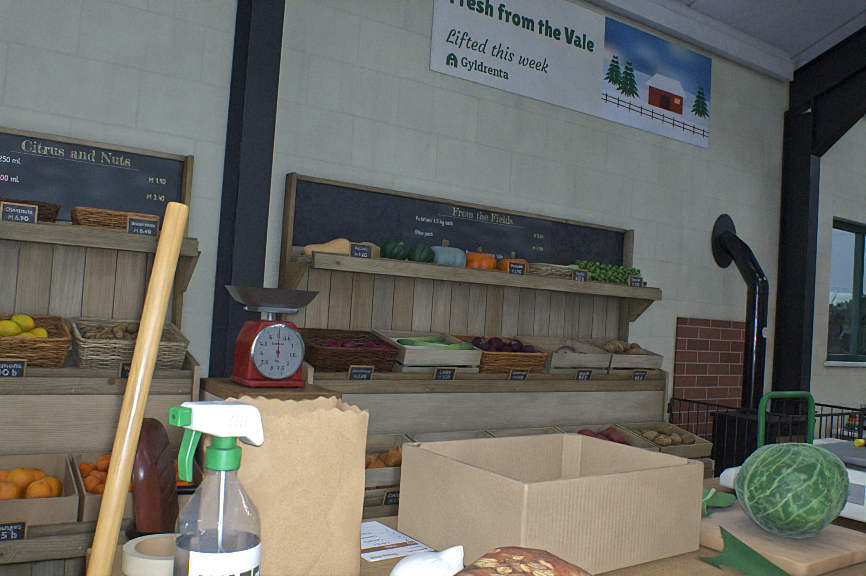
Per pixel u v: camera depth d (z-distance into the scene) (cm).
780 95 507.0
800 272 497.4
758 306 442.6
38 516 198.1
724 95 471.3
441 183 350.4
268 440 76.5
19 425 222.2
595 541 94.6
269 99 281.0
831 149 545.0
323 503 80.7
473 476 95.4
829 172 543.5
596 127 407.1
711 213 464.3
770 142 500.3
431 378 307.0
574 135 397.9
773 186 502.5
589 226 399.9
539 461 124.8
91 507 205.4
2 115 249.4
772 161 501.7
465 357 316.8
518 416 331.6
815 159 494.0
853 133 563.4
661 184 437.5
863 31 468.5
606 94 410.6
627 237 415.1
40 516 198.4
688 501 106.0
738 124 479.8
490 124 366.3
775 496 106.0
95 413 234.4
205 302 289.2
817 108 494.6
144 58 275.3
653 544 101.5
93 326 261.2
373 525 110.1
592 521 94.2
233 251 274.4
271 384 243.4
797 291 498.3
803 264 496.0
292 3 307.9
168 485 179.7
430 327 346.1
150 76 276.6
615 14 415.1
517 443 121.9
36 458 222.4
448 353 311.5
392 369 307.4
